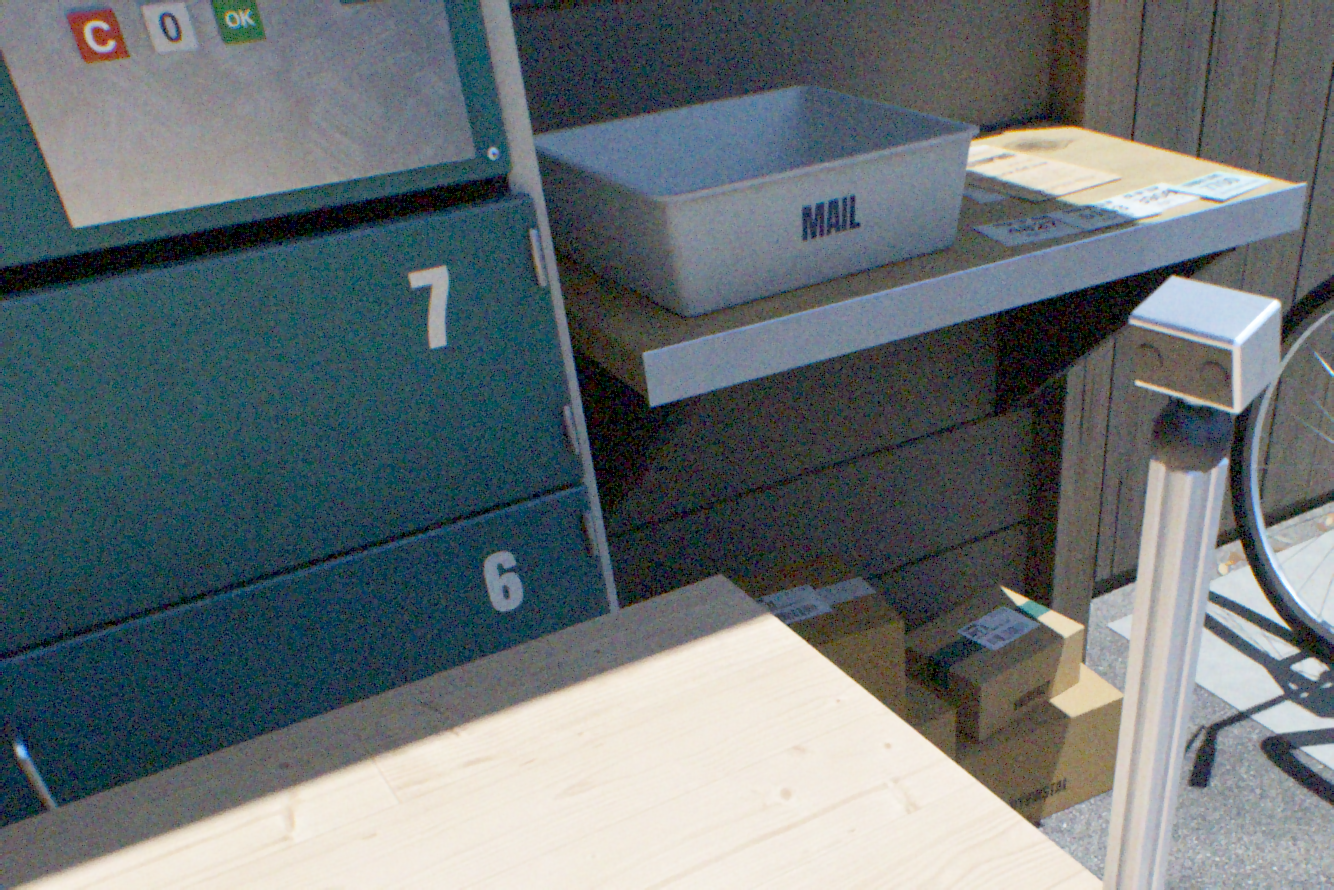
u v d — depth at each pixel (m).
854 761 0.765
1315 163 2.195
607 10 1.349
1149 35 1.868
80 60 0.722
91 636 0.885
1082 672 1.960
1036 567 2.120
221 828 0.740
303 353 0.867
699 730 0.795
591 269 1.269
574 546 1.058
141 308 0.801
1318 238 2.286
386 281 0.873
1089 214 1.346
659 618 0.901
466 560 1.011
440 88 0.828
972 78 1.623
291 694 0.987
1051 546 2.063
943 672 1.817
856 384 1.767
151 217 0.783
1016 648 1.838
